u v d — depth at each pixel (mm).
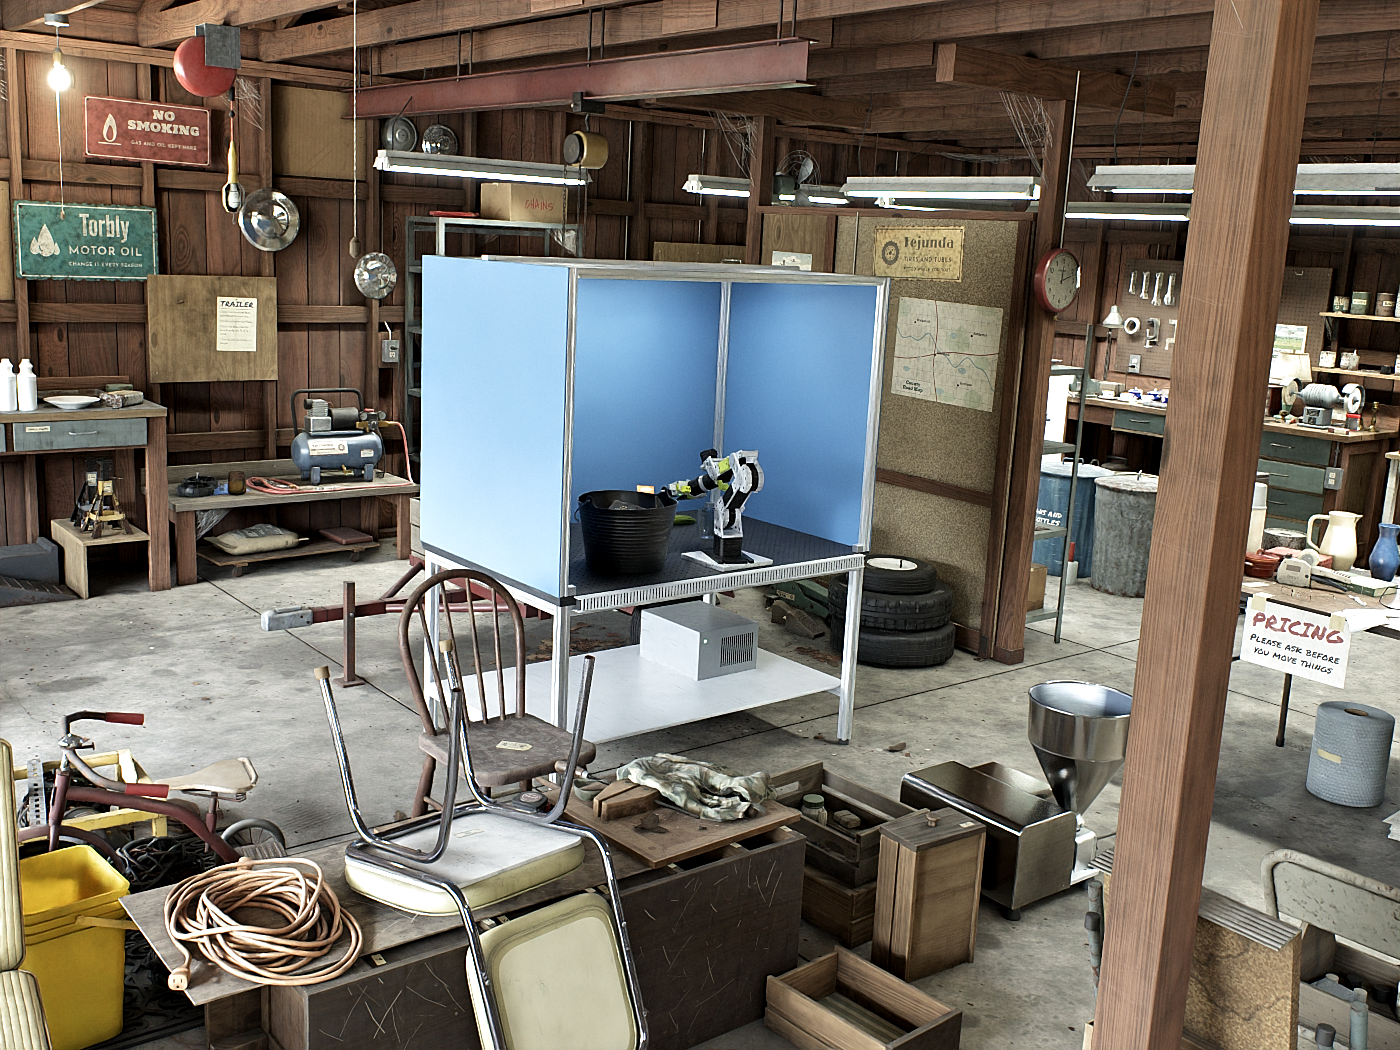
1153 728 1811
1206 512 1723
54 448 6250
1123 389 9554
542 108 8164
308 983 2522
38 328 6745
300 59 7281
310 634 6117
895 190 6927
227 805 4308
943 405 6336
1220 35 1653
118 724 4937
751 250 7305
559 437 4037
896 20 5319
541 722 3908
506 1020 2594
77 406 6344
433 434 4633
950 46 5249
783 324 5206
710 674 5054
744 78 4971
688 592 4407
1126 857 1862
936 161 10478
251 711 5133
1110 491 7495
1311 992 2525
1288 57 1621
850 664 5029
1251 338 1687
